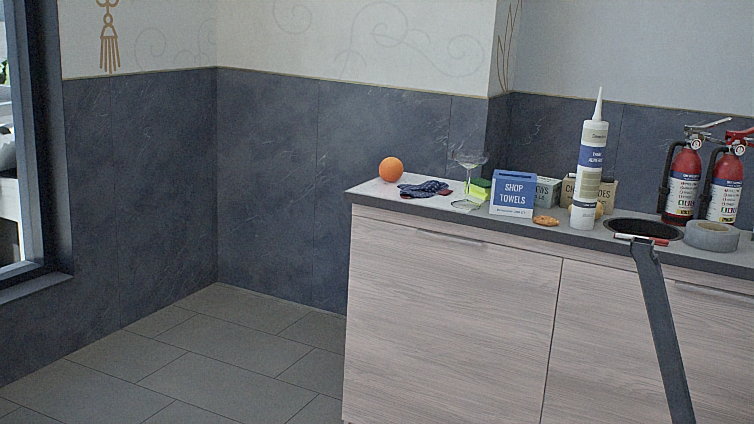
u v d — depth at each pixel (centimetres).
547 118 306.8
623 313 190.1
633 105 290.4
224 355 290.5
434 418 223.8
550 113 305.7
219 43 331.3
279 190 333.9
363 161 310.8
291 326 319.5
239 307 335.3
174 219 325.8
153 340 299.2
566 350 199.5
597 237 187.7
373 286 222.6
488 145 290.6
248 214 345.1
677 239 189.8
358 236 220.8
